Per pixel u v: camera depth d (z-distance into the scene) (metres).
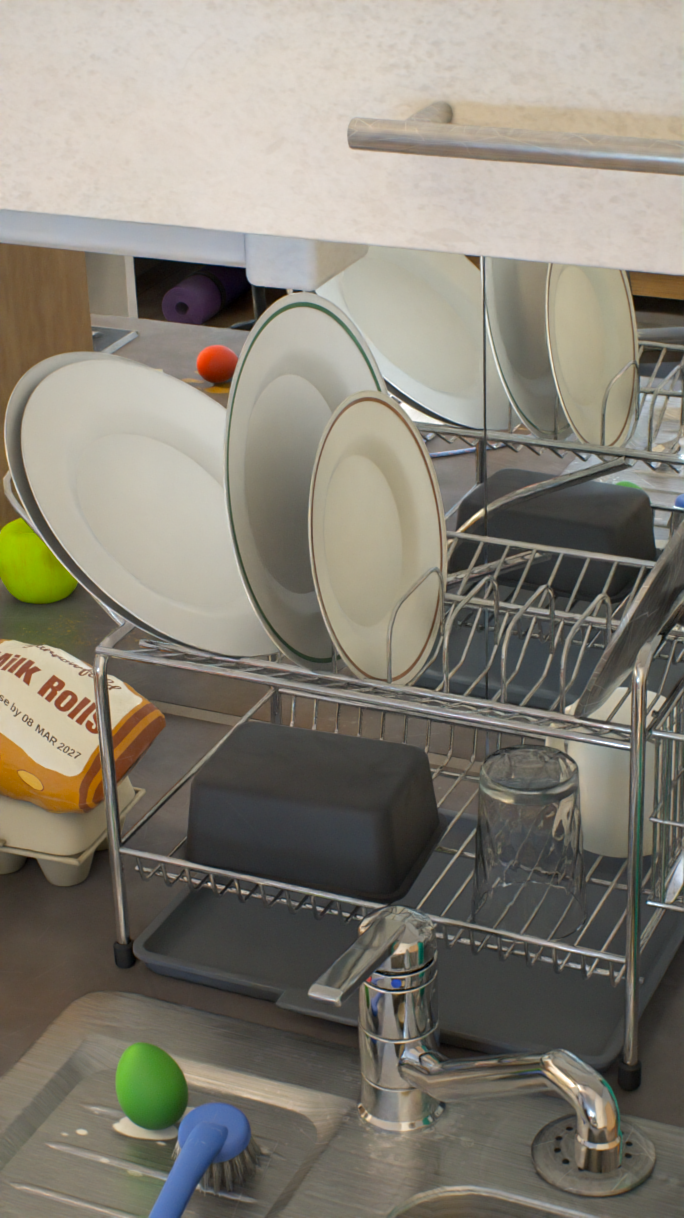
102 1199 1.319
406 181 0.883
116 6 0.904
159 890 1.602
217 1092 1.405
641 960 1.497
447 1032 1.411
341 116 0.883
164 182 0.929
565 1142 1.326
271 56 0.885
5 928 1.566
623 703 1.498
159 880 1.614
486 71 0.851
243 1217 1.301
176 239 1.001
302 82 0.884
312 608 1.448
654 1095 1.376
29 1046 1.443
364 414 1.435
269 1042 1.435
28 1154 1.358
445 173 0.875
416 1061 1.310
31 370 1.489
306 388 1.465
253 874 1.487
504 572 1.555
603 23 0.824
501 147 0.813
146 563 1.465
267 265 0.982
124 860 1.639
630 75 0.828
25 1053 1.434
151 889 1.603
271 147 0.902
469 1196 1.305
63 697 1.575
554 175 0.856
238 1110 1.327
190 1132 1.313
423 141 0.825
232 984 1.477
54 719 1.560
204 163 0.917
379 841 1.449
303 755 1.508
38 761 1.545
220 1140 1.303
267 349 1.397
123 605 1.404
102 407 1.515
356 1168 1.322
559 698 1.438
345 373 1.491
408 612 1.483
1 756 1.552
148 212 0.938
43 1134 1.374
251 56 0.889
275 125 0.897
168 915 1.537
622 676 1.355
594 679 1.314
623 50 0.825
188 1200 1.266
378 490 1.470
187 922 1.554
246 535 1.368
